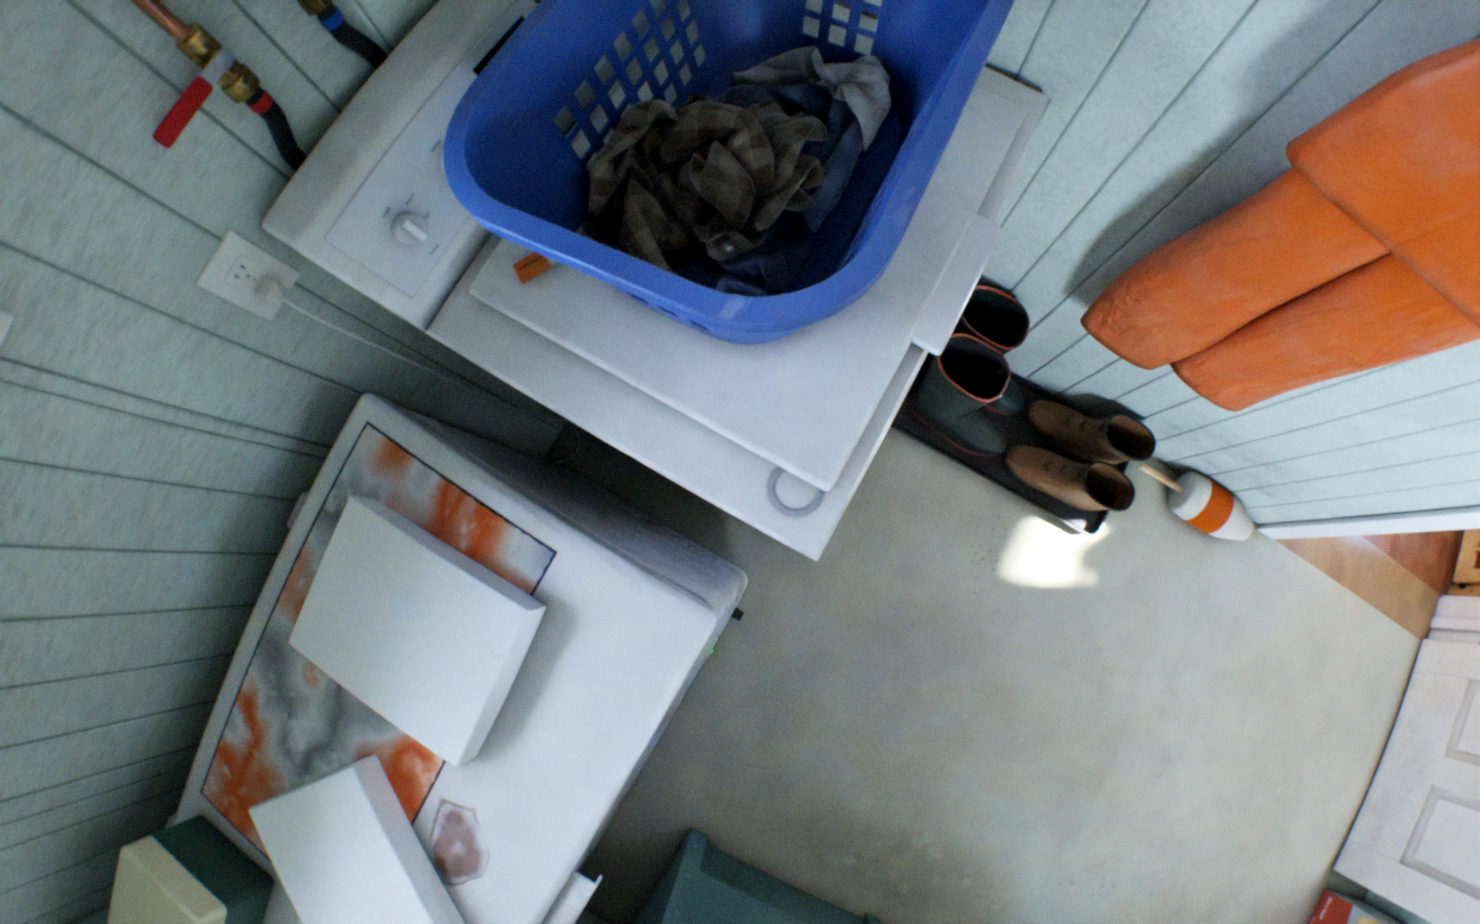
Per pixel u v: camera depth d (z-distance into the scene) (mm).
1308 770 1320
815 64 567
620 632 627
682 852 1245
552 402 624
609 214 550
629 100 552
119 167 345
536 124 462
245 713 608
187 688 648
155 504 519
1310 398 896
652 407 621
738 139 521
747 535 1483
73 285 349
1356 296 557
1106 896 1288
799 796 1367
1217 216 642
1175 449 1381
